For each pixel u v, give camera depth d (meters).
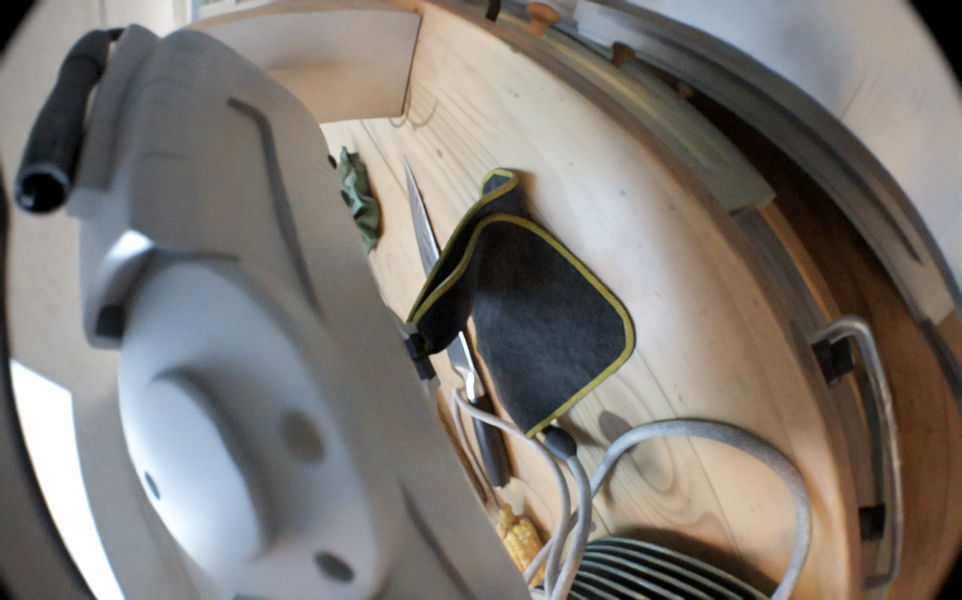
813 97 0.072
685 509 0.117
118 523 0.774
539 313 0.162
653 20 0.150
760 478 0.080
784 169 0.478
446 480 0.073
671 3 0.108
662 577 0.097
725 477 0.095
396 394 0.070
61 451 0.605
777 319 0.070
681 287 0.097
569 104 0.105
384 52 0.165
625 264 0.114
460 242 0.150
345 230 0.080
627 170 0.098
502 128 0.141
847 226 0.373
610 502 0.166
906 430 0.240
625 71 0.361
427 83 0.175
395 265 0.348
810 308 0.157
